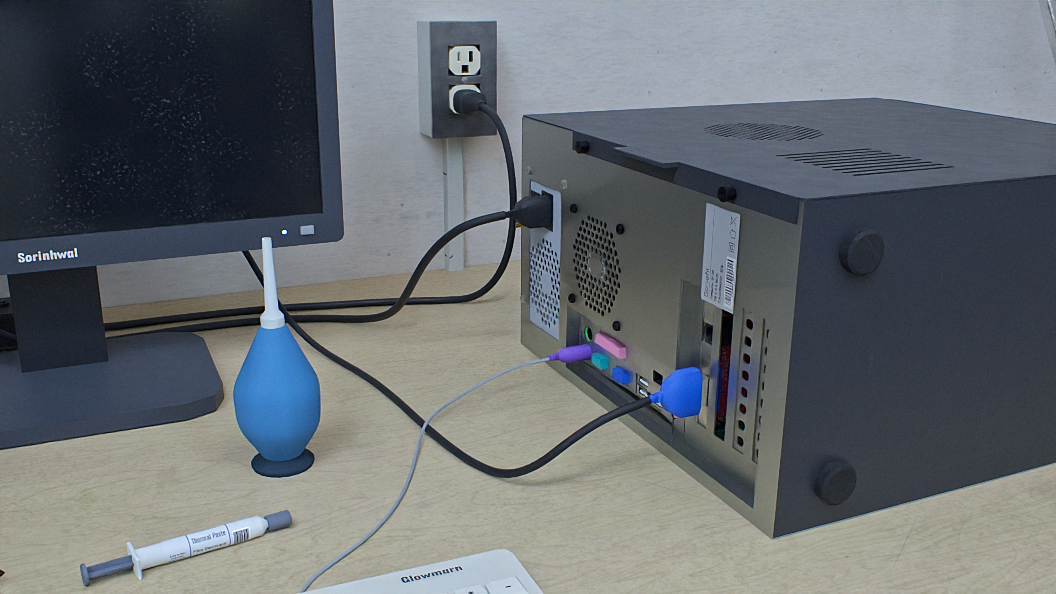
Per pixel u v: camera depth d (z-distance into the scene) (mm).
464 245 1129
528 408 762
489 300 1016
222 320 951
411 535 587
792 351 550
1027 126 798
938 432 619
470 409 760
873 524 602
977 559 565
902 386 594
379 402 771
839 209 535
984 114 867
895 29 1294
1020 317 620
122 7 709
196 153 757
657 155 648
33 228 725
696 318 653
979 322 606
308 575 547
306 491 637
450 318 962
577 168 755
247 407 633
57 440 703
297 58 768
